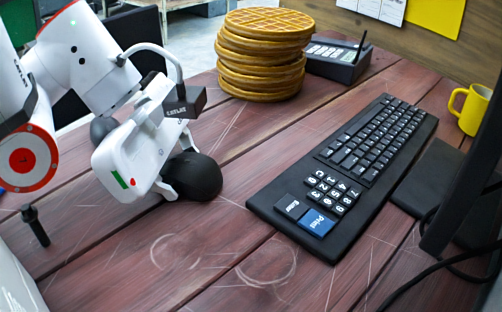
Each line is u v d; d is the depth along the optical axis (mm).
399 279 367
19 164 262
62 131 1781
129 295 336
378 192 462
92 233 395
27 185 278
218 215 436
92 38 343
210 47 2762
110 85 365
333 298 349
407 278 368
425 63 905
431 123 616
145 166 394
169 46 2772
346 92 720
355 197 443
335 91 710
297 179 475
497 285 340
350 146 529
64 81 350
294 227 409
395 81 780
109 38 366
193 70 2405
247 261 384
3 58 219
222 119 604
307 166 497
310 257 392
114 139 358
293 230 406
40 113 279
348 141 546
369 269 379
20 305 184
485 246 250
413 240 413
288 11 671
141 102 450
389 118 603
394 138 562
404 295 350
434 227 264
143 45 348
